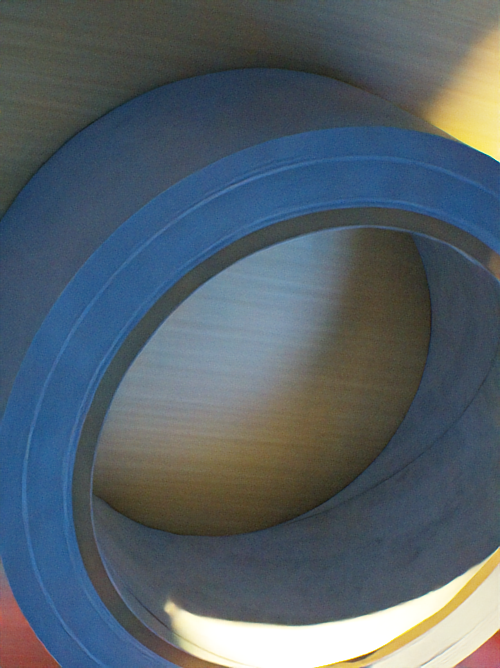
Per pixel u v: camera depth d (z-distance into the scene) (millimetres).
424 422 241
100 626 200
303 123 171
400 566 227
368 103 187
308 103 181
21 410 179
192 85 200
